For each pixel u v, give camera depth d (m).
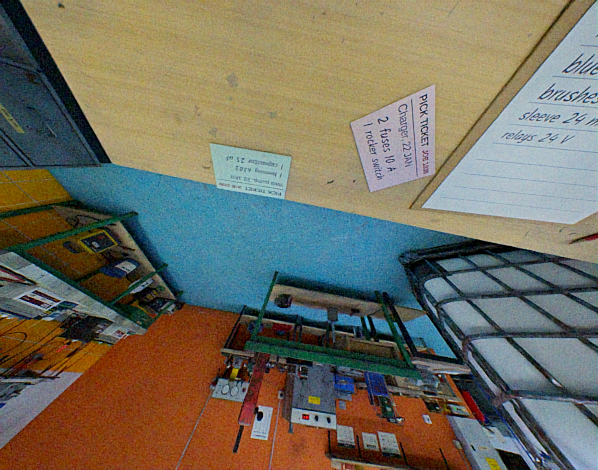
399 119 0.143
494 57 0.114
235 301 2.580
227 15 0.115
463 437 2.021
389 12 0.106
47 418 1.625
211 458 1.602
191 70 0.138
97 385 1.884
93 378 1.927
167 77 0.143
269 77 0.135
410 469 1.681
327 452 1.772
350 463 1.630
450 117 0.140
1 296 0.893
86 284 1.646
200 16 0.117
